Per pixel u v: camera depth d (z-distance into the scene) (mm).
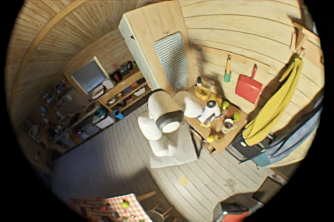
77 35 1003
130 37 746
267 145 366
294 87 146
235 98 766
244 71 550
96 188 713
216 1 415
